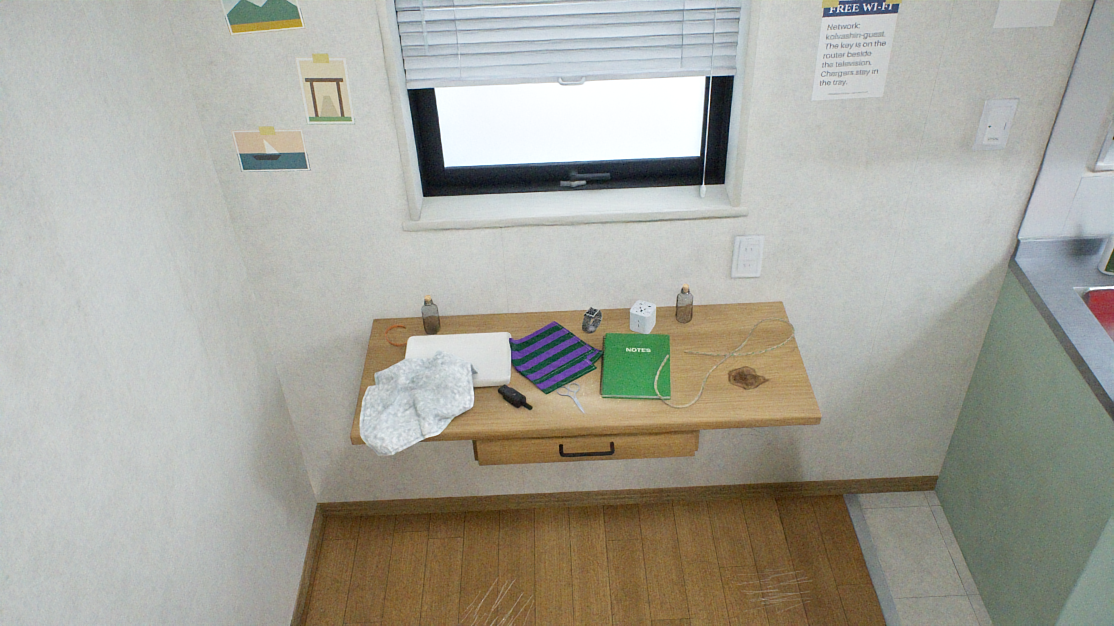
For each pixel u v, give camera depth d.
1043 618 2.167
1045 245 2.208
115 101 1.581
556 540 2.681
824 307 2.330
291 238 2.153
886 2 1.842
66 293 1.397
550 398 2.069
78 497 1.405
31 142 1.321
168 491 1.723
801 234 2.188
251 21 1.829
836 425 2.599
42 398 1.320
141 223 1.660
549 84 2.083
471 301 2.284
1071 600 2.059
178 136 1.842
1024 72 1.947
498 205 2.162
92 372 1.463
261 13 1.819
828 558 2.605
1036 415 2.159
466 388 2.011
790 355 2.154
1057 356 2.056
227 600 1.994
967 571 2.558
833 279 2.275
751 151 2.045
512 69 1.944
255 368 2.242
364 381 2.131
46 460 1.323
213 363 1.973
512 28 1.882
